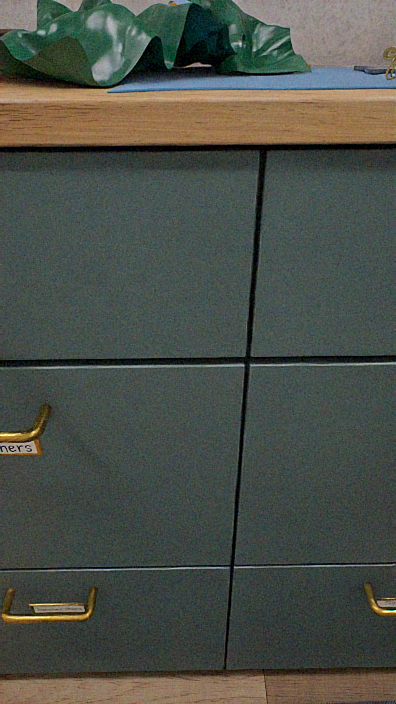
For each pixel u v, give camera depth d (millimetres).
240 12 406
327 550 565
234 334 377
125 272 343
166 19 333
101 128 281
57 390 409
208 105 274
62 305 359
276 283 351
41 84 344
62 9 398
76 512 513
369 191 311
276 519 526
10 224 321
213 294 355
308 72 419
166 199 312
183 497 500
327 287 353
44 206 314
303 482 489
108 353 387
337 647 726
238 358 405
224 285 351
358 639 710
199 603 637
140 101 273
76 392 411
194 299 358
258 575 597
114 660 742
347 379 407
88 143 286
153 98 273
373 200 315
